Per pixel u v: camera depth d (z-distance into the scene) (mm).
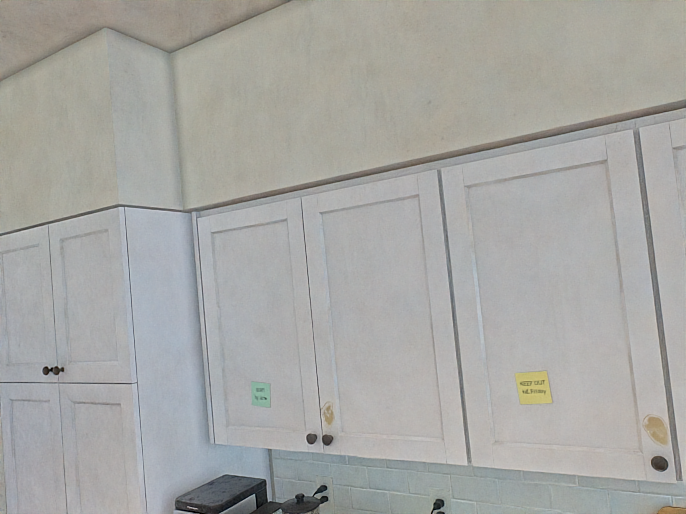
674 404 1165
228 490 1718
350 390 1581
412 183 1472
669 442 1169
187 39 1832
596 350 1248
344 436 1584
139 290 1703
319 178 1601
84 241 1771
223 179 1793
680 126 1157
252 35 1728
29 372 1924
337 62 1568
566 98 1253
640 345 1197
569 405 1278
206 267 1863
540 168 1303
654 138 1182
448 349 1422
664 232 1173
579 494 1555
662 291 1175
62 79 1817
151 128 1812
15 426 1983
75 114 1781
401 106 1465
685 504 1424
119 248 1672
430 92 1423
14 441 1987
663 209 1174
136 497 1635
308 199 1646
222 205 1872
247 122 1740
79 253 1785
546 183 1302
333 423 1603
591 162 1246
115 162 1680
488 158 1386
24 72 1932
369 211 1547
